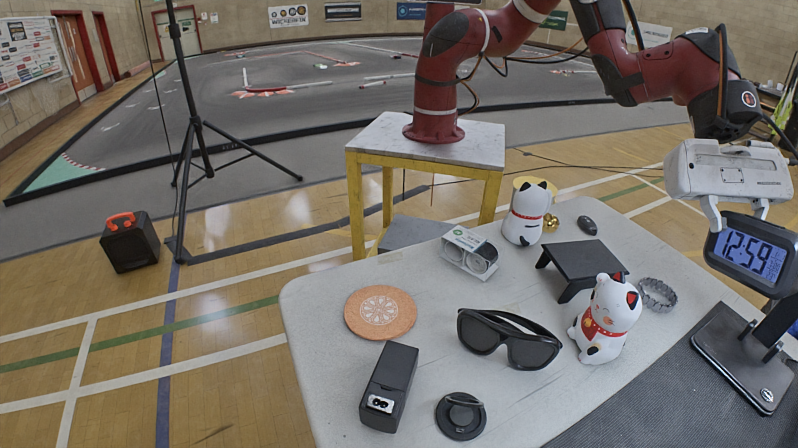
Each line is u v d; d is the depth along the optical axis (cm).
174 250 175.8
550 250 49.6
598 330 36.7
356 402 36.0
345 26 1466.0
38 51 429.3
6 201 225.1
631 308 33.0
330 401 36.0
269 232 190.1
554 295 48.7
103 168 280.6
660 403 32.3
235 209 211.8
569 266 46.4
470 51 82.2
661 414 31.1
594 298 37.6
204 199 223.0
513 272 53.3
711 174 33.8
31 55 407.7
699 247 171.1
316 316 46.5
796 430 24.8
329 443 32.0
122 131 384.2
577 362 38.8
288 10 1330.2
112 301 142.9
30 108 420.3
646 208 209.0
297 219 200.9
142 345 123.4
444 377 38.4
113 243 149.1
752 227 29.8
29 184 262.4
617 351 36.4
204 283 155.2
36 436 84.8
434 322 45.4
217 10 1216.2
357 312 46.1
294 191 230.0
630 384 34.9
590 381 36.4
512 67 727.8
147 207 216.3
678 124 407.7
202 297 147.5
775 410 27.8
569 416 33.1
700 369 35.0
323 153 284.0
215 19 1232.5
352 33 1496.8
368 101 431.0
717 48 33.6
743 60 685.7
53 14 488.2
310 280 52.5
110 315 135.6
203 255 171.9
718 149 33.7
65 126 455.0
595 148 302.4
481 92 483.3
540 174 250.4
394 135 105.0
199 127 183.7
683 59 37.4
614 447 29.1
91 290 148.4
